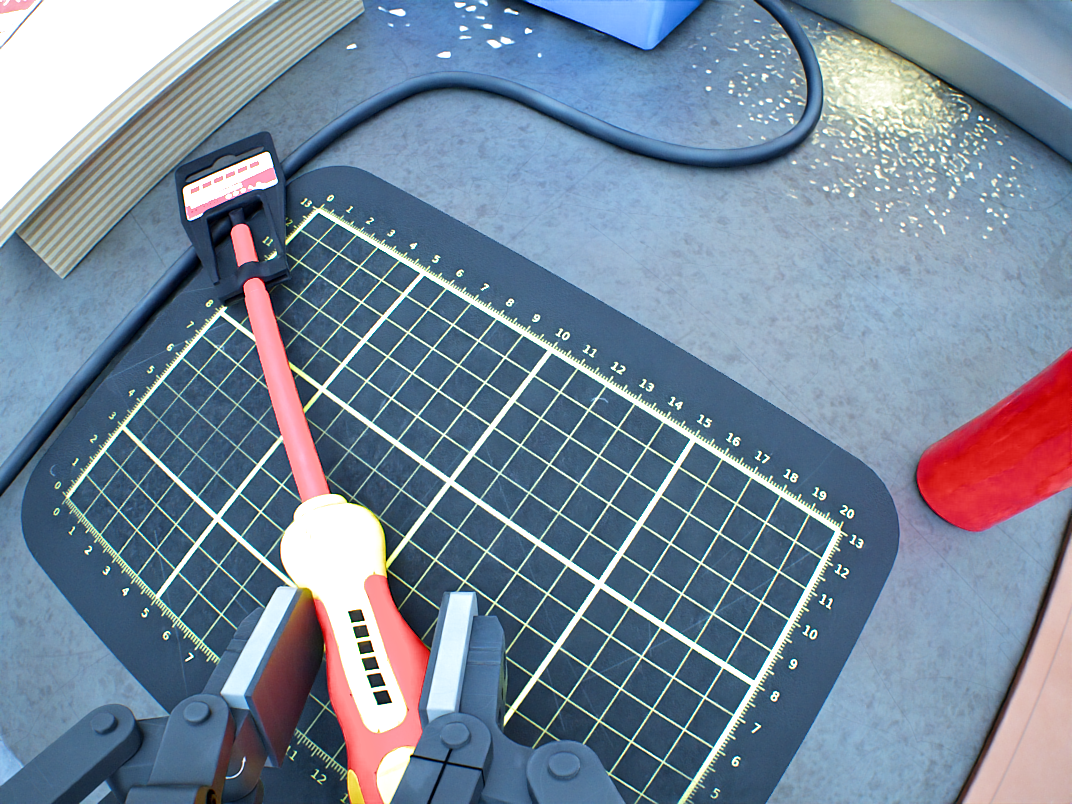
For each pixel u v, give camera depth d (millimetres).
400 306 209
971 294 215
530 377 199
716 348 206
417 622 171
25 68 202
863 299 213
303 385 199
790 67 260
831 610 171
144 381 200
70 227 212
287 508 184
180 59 202
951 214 229
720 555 178
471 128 244
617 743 159
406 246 218
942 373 202
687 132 243
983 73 241
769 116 247
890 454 192
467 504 184
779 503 183
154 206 234
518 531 181
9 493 188
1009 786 146
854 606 171
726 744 158
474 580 176
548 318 207
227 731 104
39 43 208
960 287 216
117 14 210
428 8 277
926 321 210
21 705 161
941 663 167
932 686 164
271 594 174
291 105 253
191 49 204
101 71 195
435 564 178
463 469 188
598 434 192
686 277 216
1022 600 172
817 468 187
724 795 153
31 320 215
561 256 220
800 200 230
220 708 108
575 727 161
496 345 203
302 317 208
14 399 202
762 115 247
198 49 206
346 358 202
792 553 177
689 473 187
